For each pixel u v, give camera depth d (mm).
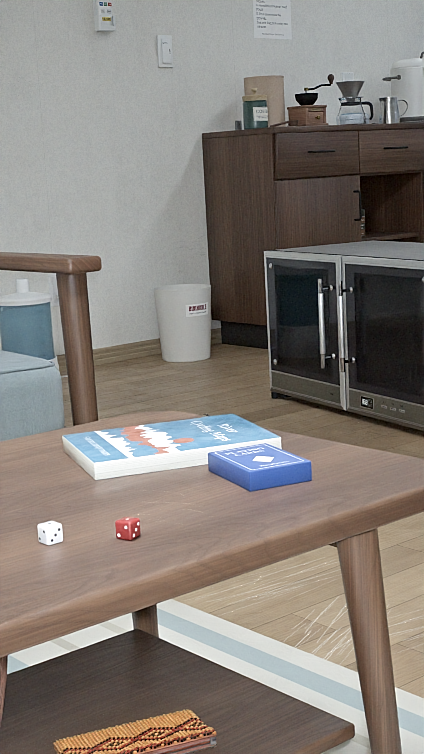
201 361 4385
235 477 1116
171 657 1333
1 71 4064
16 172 4142
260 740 1130
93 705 1223
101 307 4432
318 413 3377
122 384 4004
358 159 4621
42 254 2132
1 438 1938
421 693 1588
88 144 4321
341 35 5090
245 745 1121
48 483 1160
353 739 1462
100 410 3589
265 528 980
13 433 1952
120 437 1262
